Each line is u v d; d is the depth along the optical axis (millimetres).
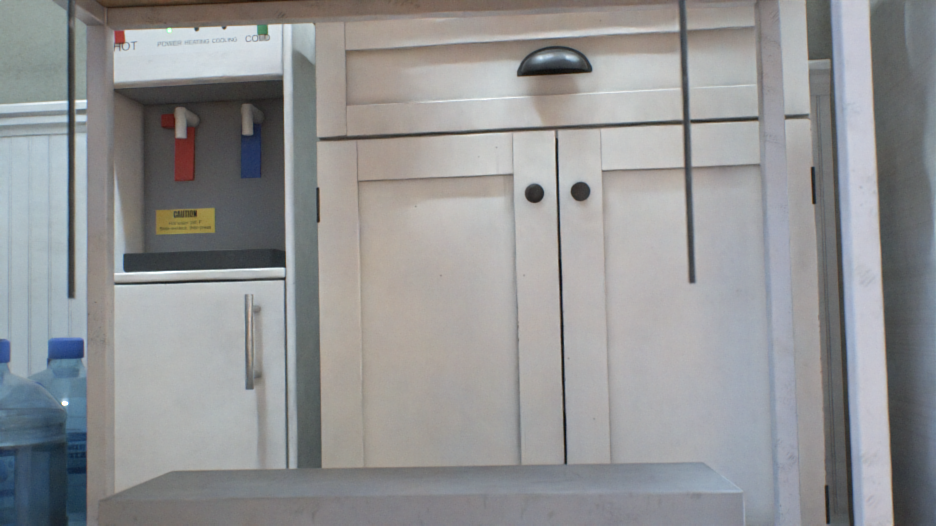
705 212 1428
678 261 1429
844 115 1012
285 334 1550
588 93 1451
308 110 1651
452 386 1460
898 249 1634
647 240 1436
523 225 1452
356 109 1494
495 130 1477
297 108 1592
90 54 1396
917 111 1514
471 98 1480
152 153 1741
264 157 1715
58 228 2035
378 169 1484
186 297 1568
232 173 1721
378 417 1472
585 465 1277
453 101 1476
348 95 1505
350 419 1469
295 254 1558
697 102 1430
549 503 1065
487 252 1465
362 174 1487
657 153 1434
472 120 1470
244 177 1674
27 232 2043
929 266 1480
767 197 1337
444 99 1486
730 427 1407
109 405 1375
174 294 1571
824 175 1849
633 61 1453
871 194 1004
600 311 1431
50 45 2065
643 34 1453
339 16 1383
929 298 1485
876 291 999
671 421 1418
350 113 1495
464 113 1473
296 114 1585
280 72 1570
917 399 1558
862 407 993
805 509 1381
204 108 1734
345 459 1466
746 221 1420
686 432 1415
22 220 2046
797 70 1415
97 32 1397
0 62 2078
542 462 1430
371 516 1074
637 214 1440
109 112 1401
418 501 1072
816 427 1385
